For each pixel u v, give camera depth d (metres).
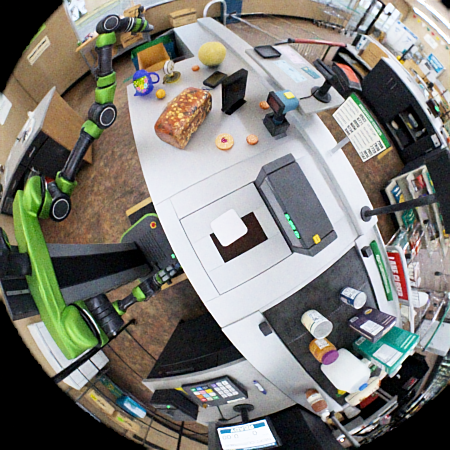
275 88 0.671
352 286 0.557
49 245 0.266
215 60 0.634
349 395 0.364
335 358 0.364
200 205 0.554
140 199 1.328
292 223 0.437
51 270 0.173
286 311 0.509
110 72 0.304
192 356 0.560
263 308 0.504
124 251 0.811
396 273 0.597
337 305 0.533
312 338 0.490
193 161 0.583
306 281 0.543
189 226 0.533
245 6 2.037
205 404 0.299
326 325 0.411
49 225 1.019
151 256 1.011
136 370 0.844
